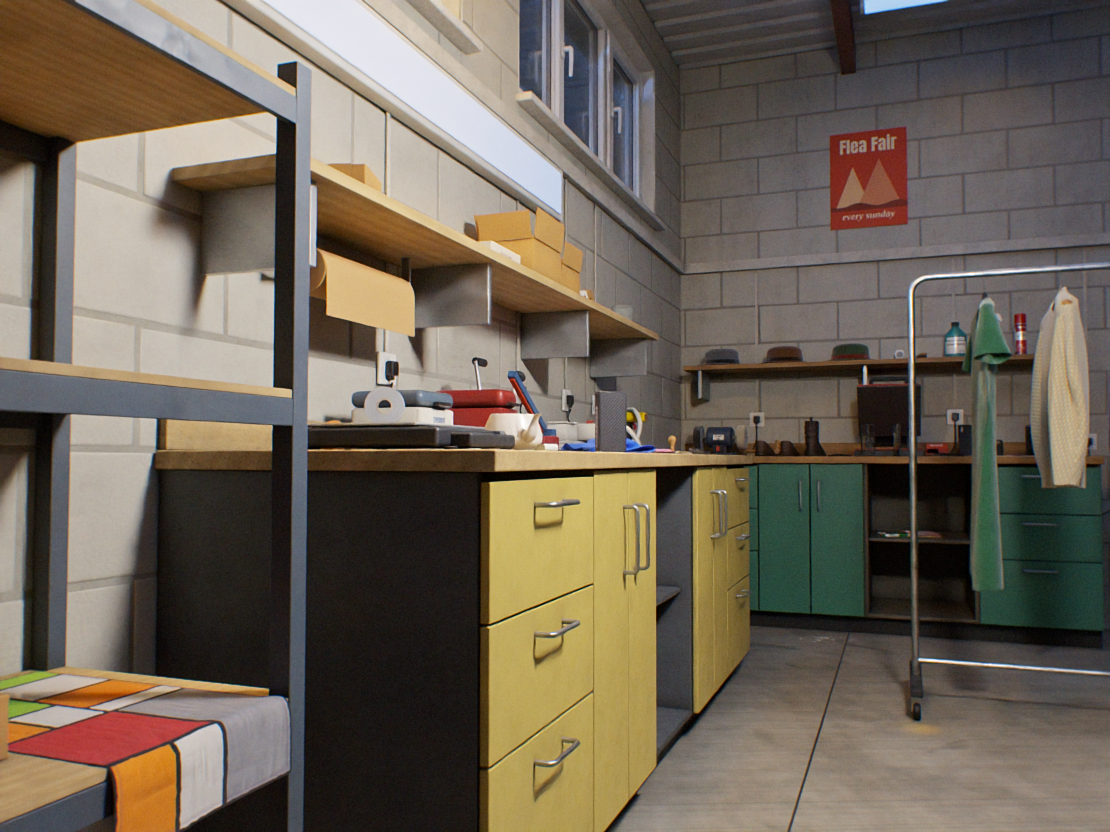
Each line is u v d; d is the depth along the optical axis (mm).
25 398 877
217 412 1124
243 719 1157
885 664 3973
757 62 5559
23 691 1280
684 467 2886
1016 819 2265
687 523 2877
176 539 1649
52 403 905
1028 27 5036
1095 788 2479
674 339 5506
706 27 5152
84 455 1522
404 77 2415
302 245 1288
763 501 4823
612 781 2015
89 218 1537
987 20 5085
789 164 5469
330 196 1809
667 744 2774
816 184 5409
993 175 5072
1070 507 4317
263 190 1731
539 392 3441
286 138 1284
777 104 5507
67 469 1446
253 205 1738
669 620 2886
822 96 5415
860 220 5309
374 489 1507
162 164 1690
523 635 1553
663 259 5238
